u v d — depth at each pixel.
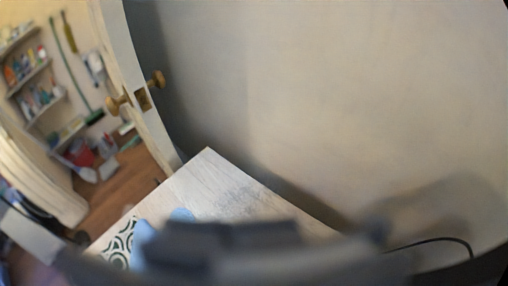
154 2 0.376
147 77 0.814
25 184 0.431
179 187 0.412
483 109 0.064
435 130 0.140
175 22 0.379
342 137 0.275
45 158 0.818
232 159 0.651
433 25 0.081
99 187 1.161
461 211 0.122
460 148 0.112
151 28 0.482
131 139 1.588
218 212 0.366
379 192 0.271
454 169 0.128
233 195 0.397
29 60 0.518
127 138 1.602
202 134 0.710
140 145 1.523
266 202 0.381
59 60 0.817
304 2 0.178
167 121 1.007
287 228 0.054
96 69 1.061
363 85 0.198
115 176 1.257
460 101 0.093
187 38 0.392
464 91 0.083
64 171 1.100
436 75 0.110
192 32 0.364
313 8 0.177
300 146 0.364
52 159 0.946
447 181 0.143
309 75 0.252
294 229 0.053
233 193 0.400
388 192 0.254
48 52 0.674
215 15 0.289
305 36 0.214
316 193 0.422
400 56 0.137
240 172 0.442
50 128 0.966
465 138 0.101
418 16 0.090
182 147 1.116
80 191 1.103
